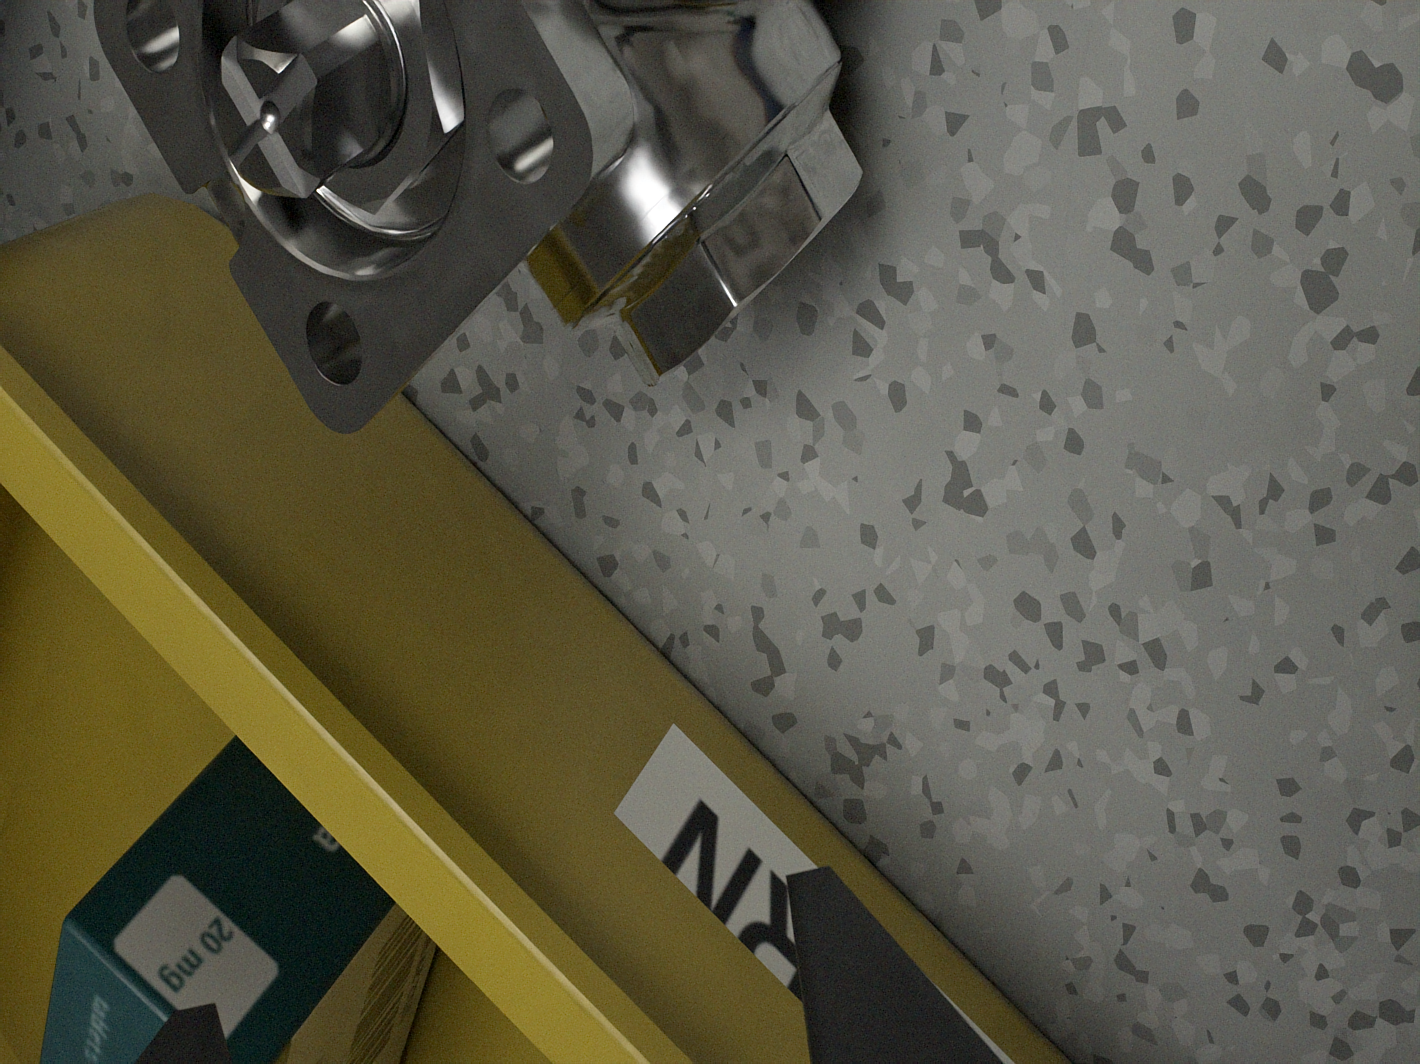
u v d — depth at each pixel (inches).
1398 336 7.23
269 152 5.94
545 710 8.31
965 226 7.83
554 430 9.03
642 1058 7.08
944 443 8.20
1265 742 8.03
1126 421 7.81
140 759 10.92
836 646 8.77
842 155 7.33
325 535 8.22
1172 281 7.54
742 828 8.41
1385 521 7.49
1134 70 7.32
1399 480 7.41
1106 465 7.92
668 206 6.85
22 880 11.80
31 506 7.46
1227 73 7.17
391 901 8.98
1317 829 8.06
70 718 11.07
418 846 7.17
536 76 5.85
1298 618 7.78
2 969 12.21
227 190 6.60
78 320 8.19
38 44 9.58
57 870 11.60
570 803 8.04
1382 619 7.63
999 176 7.69
